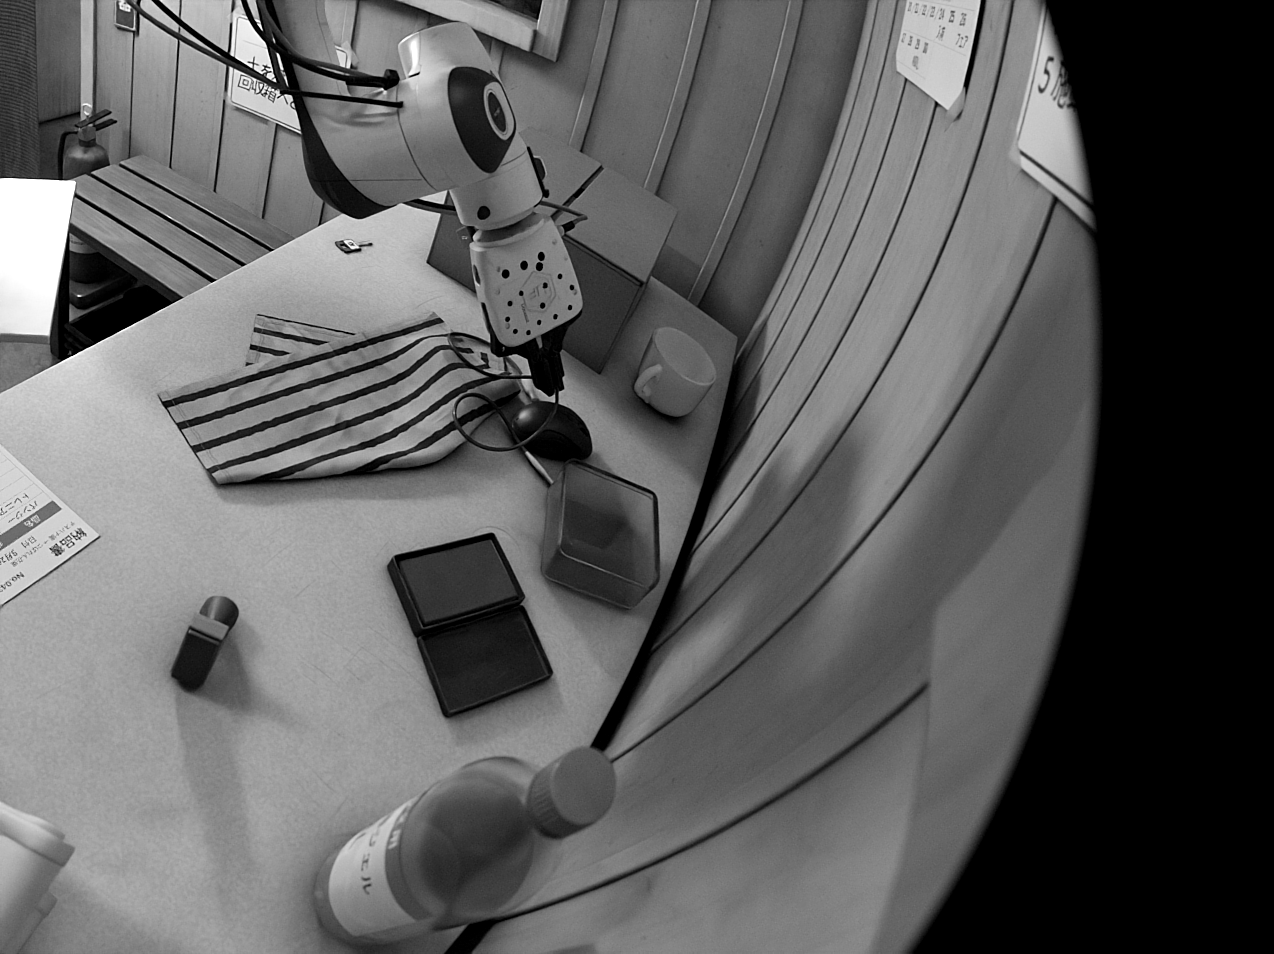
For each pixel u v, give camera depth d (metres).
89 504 0.604
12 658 0.498
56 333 1.804
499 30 0.930
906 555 0.123
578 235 0.676
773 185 0.633
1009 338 0.073
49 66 2.800
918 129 0.207
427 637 0.481
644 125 0.802
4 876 0.291
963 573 0.072
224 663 0.488
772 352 0.553
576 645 0.455
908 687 0.078
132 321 1.719
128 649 0.502
